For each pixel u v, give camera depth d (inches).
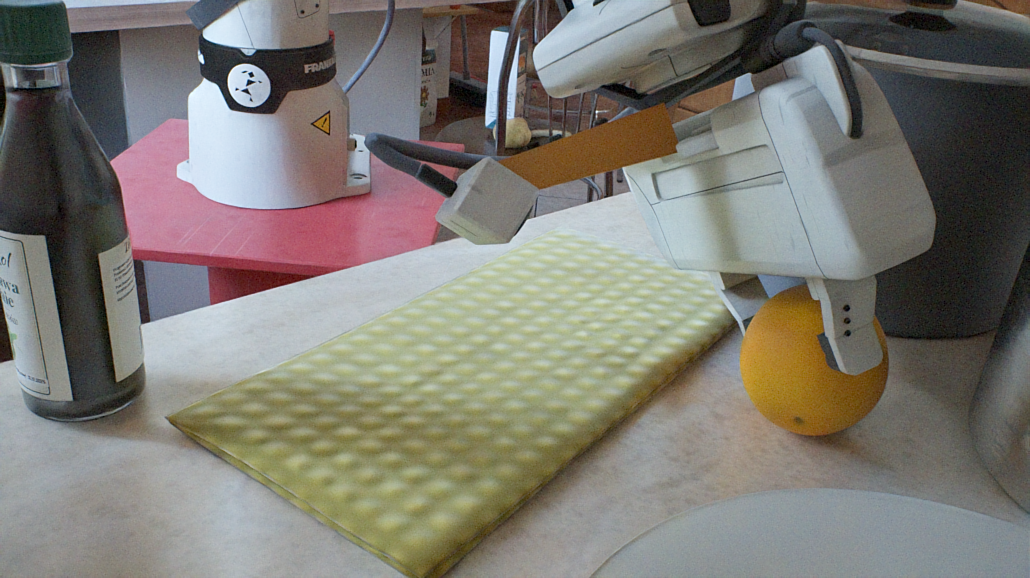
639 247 23.43
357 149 37.96
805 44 12.35
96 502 13.54
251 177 32.17
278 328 18.45
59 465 14.22
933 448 16.37
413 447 14.85
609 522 13.98
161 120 73.29
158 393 16.13
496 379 16.93
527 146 15.04
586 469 15.10
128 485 13.92
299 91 31.67
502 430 15.42
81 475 14.05
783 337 15.35
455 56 189.31
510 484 14.19
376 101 86.32
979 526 13.10
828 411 15.15
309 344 17.98
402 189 35.24
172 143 38.00
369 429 15.21
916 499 13.49
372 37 83.31
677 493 14.72
